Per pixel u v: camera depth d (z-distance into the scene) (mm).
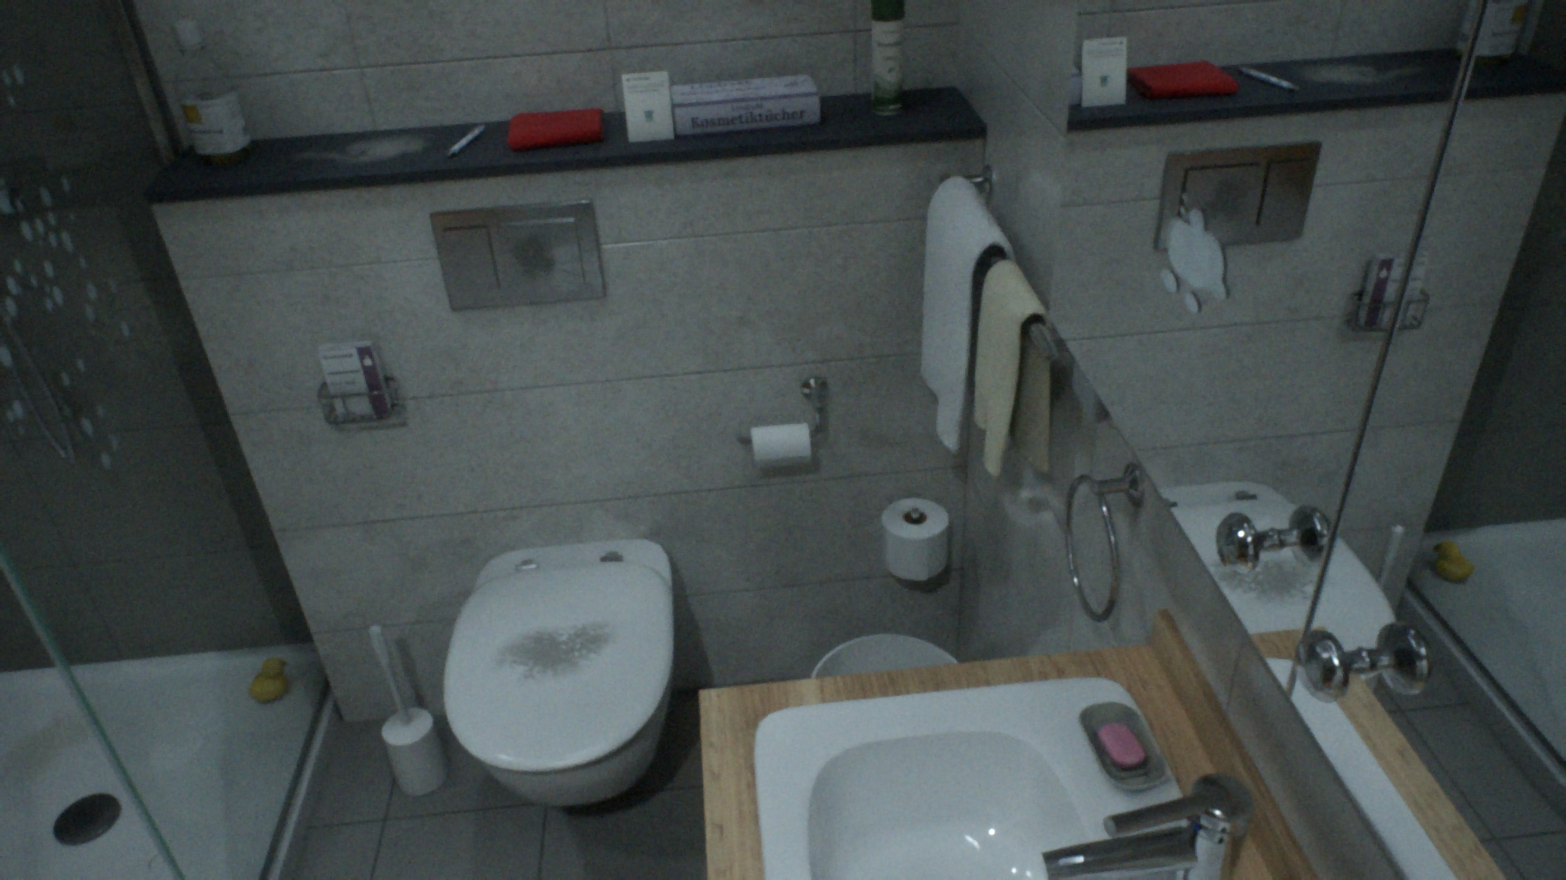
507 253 1783
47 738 2278
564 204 1755
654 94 1744
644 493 2085
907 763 1130
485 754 1659
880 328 1941
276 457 1970
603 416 1986
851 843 1137
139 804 1588
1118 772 1052
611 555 2035
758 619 2281
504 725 1694
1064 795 1059
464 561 2132
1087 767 1070
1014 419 1541
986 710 1135
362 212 1745
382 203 1740
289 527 2053
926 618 2322
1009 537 1849
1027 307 1362
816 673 2023
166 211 1716
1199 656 1127
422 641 2231
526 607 1909
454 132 1844
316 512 2041
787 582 2235
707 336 1918
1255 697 1012
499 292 1826
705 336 1918
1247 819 841
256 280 1789
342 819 2130
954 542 2218
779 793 1062
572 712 1708
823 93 1911
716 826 1056
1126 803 1034
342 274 1797
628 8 1807
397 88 1842
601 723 1690
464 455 2004
